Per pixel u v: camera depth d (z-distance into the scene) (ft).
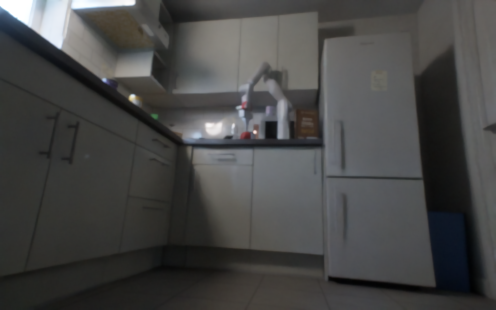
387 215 5.626
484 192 5.566
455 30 6.553
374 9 8.622
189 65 8.451
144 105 9.033
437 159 7.283
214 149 6.829
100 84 4.030
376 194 5.749
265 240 6.133
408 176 5.728
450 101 6.746
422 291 5.486
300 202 6.189
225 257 6.405
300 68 7.805
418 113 8.045
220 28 8.557
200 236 6.400
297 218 6.123
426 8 8.121
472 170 5.831
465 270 5.767
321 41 9.075
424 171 7.672
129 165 4.941
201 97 8.478
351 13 8.798
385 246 5.509
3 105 2.890
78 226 3.831
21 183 3.065
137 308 3.577
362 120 6.142
